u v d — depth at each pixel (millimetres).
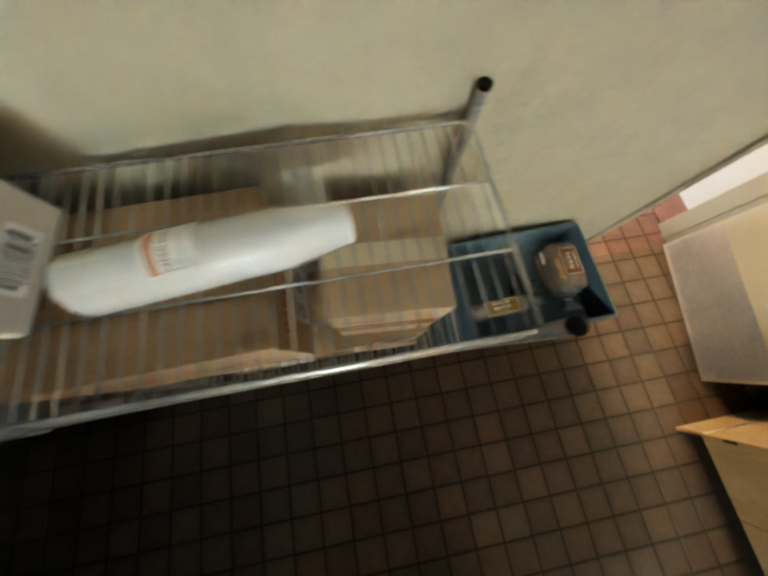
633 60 417
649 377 1451
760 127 649
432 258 468
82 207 375
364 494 1274
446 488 1288
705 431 1278
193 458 1299
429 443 1340
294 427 1346
